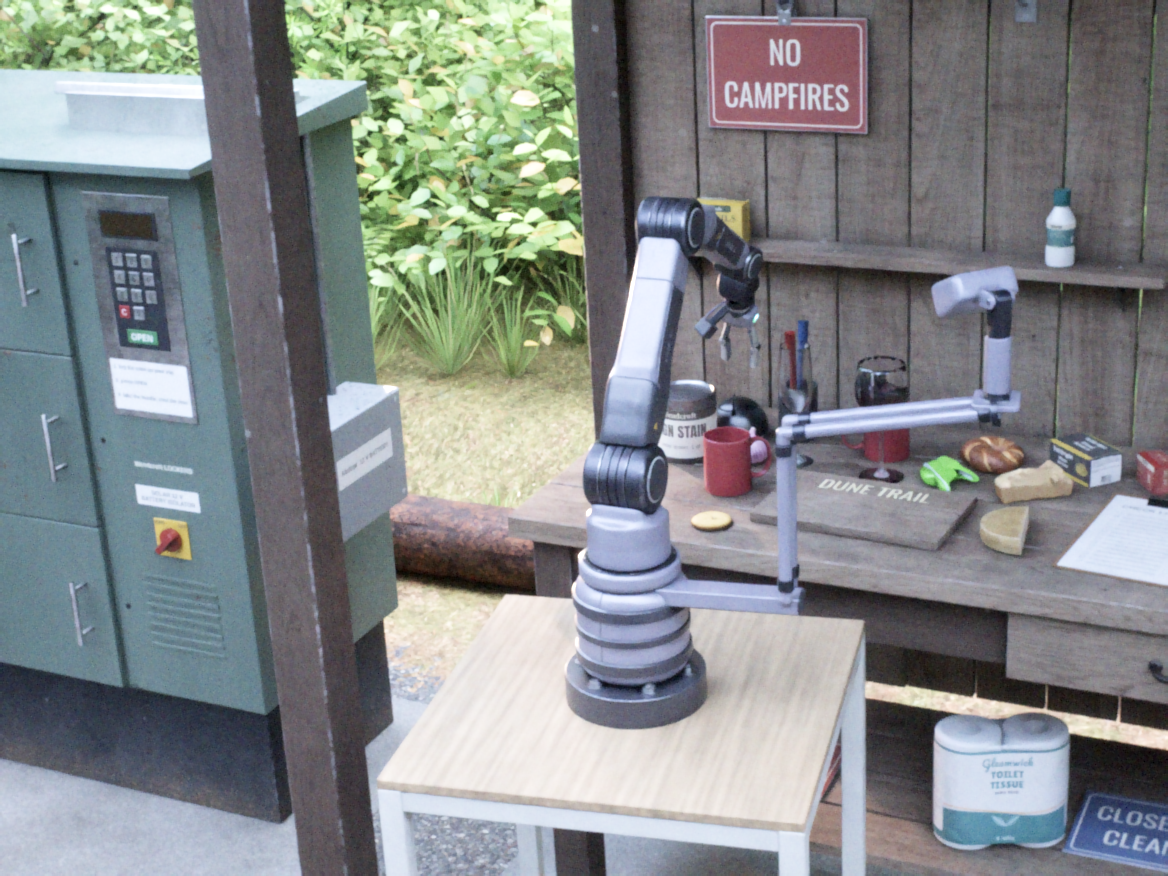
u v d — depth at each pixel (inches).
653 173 141.41
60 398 147.06
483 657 114.29
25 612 157.29
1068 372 132.45
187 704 155.74
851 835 120.07
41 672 162.33
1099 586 111.84
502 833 152.99
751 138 136.97
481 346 228.29
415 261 237.76
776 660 111.73
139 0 261.65
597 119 139.95
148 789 161.41
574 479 132.19
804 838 95.83
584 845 135.30
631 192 142.48
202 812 158.29
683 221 104.01
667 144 140.08
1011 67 126.94
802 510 123.05
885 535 119.04
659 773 100.72
